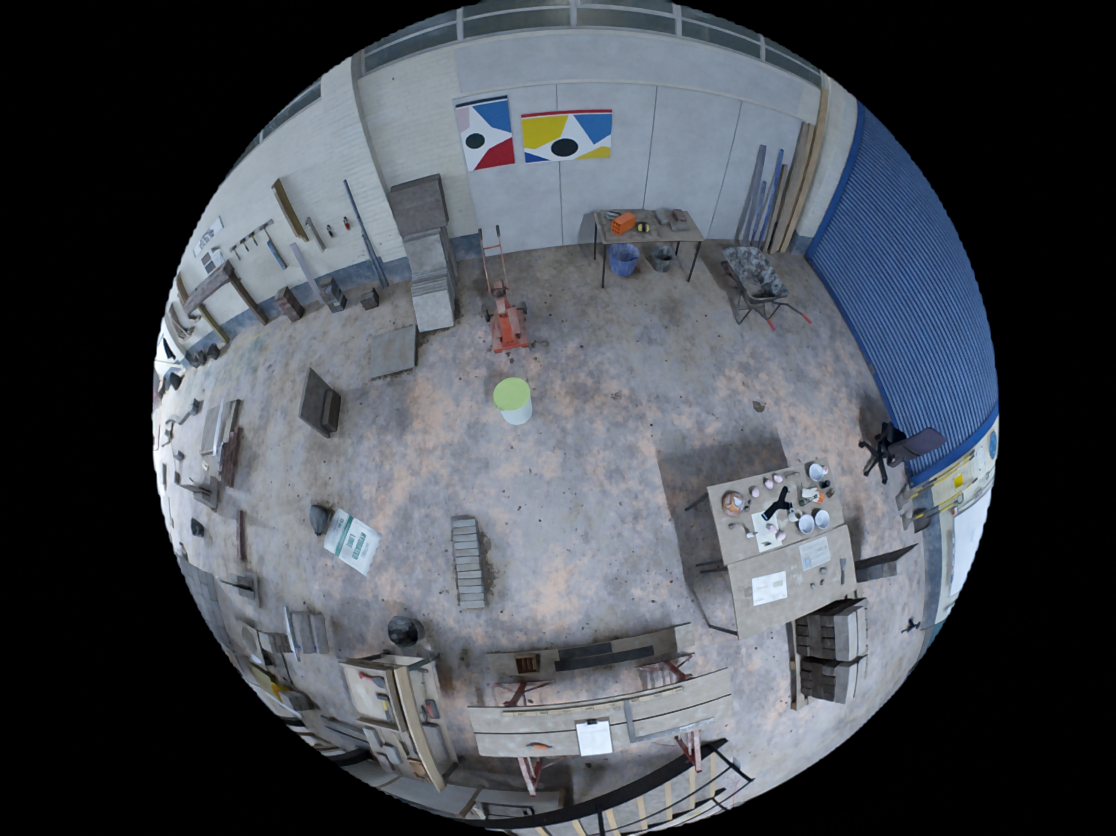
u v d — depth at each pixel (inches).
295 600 109.99
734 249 156.43
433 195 135.07
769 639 106.18
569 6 61.31
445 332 164.23
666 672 104.07
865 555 115.91
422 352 159.81
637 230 148.81
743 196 162.84
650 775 73.62
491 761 86.69
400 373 155.35
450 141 120.14
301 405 122.81
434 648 107.63
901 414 133.94
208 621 69.14
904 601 101.77
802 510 98.55
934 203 60.32
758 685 98.07
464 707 97.75
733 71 90.70
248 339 171.98
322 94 63.74
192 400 145.27
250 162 73.43
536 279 176.78
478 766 84.86
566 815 49.48
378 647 105.83
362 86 76.33
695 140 131.75
